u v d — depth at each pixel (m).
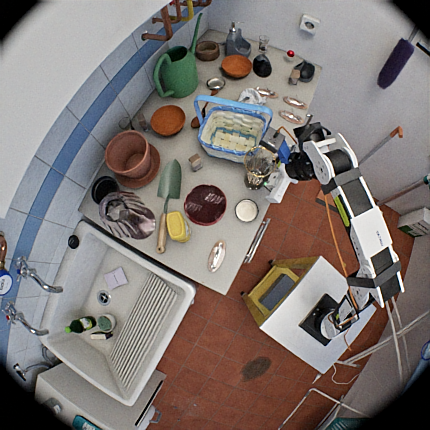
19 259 0.536
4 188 0.183
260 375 1.377
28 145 0.197
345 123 1.165
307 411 1.250
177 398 1.338
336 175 0.385
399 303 1.382
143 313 0.844
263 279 1.359
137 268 1.000
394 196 1.267
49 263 0.702
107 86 0.631
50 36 0.147
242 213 0.750
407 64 0.590
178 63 0.710
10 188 0.192
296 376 1.356
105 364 0.811
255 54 0.917
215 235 0.738
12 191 0.197
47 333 0.544
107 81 0.618
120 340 0.860
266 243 1.611
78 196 0.749
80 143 0.648
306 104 0.836
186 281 0.751
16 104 0.156
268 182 0.569
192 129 0.827
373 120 1.009
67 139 0.587
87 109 0.604
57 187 0.626
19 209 0.494
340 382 1.303
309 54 0.876
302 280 0.734
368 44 0.642
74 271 0.794
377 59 0.679
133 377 0.685
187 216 0.744
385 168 1.278
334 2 0.551
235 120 0.754
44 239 0.641
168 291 0.804
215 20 0.912
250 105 0.581
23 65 0.139
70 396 0.656
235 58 0.865
